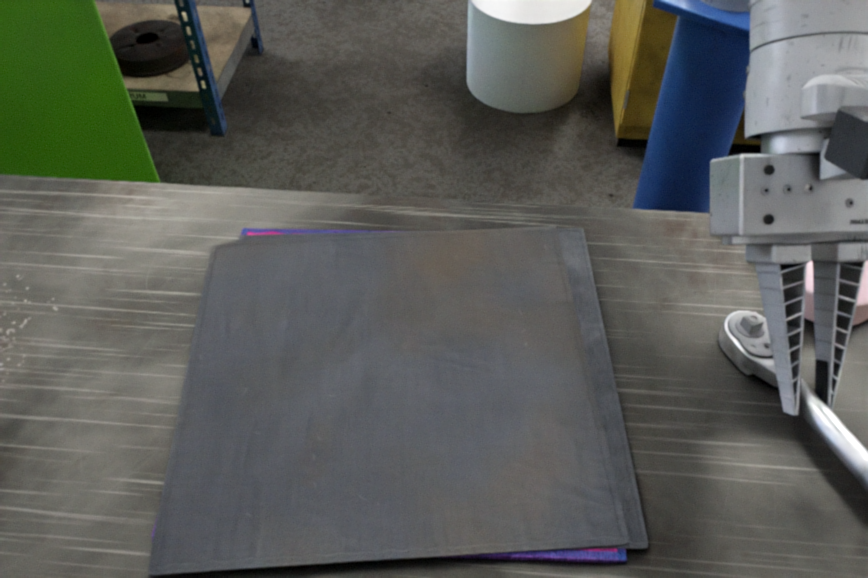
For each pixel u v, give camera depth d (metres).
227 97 2.259
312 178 2.013
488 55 2.106
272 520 0.443
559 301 0.551
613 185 1.983
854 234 0.472
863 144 0.338
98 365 0.525
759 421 0.490
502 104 2.189
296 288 0.562
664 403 0.500
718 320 0.546
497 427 0.482
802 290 0.465
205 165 2.052
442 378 0.507
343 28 2.511
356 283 0.564
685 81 0.994
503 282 0.564
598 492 0.452
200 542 0.434
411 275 0.569
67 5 1.118
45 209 0.630
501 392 0.500
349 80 2.312
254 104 2.234
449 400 0.496
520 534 0.436
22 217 0.624
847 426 0.487
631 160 2.049
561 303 0.550
